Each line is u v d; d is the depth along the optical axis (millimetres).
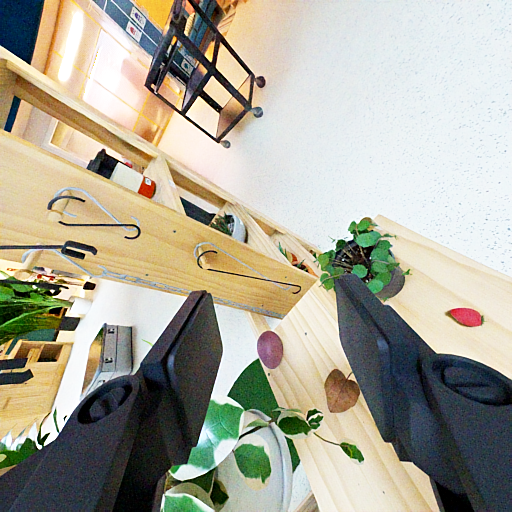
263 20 3755
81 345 5388
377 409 64
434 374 50
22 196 365
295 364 513
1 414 4582
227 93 4018
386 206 1280
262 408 1419
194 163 4150
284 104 2479
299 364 506
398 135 1385
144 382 64
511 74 1126
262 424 205
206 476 179
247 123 3024
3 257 400
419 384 52
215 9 6437
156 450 57
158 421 56
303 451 449
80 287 8906
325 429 432
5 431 4719
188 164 4403
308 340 508
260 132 2675
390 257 327
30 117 6451
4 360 248
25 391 4930
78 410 53
